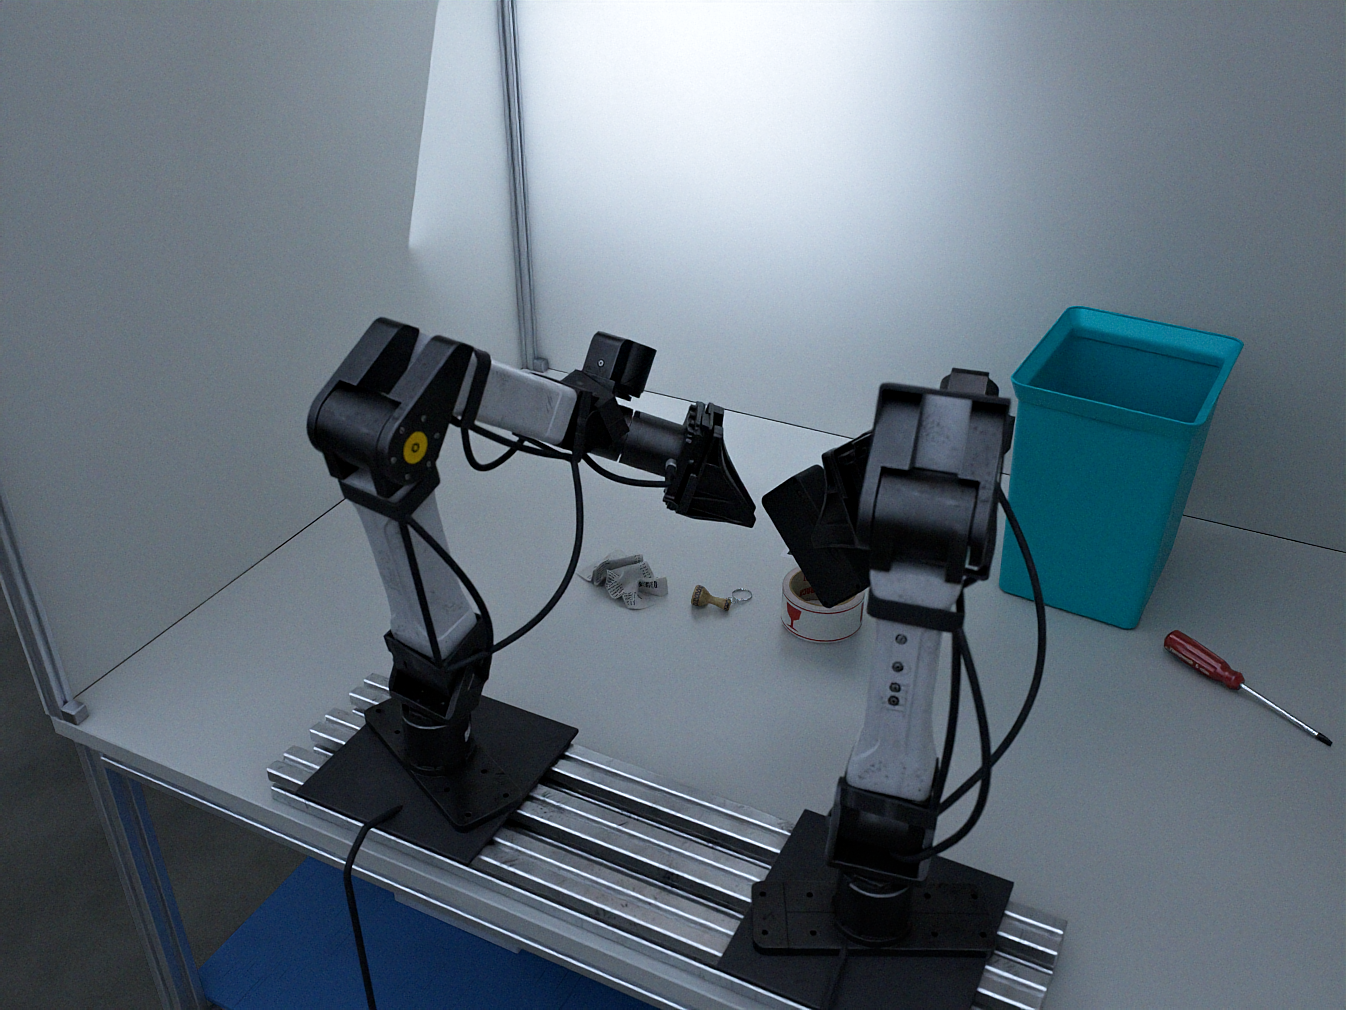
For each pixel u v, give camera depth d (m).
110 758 1.380
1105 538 1.443
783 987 1.024
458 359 1.019
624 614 1.519
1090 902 1.155
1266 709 1.376
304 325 1.582
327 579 1.579
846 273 1.758
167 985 1.593
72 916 2.040
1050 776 1.290
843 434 1.885
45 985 1.930
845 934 1.050
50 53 1.180
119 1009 1.895
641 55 1.740
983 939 1.052
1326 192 1.442
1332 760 1.310
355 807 1.191
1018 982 1.040
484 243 1.895
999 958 1.055
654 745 1.329
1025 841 1.217
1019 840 1.218
